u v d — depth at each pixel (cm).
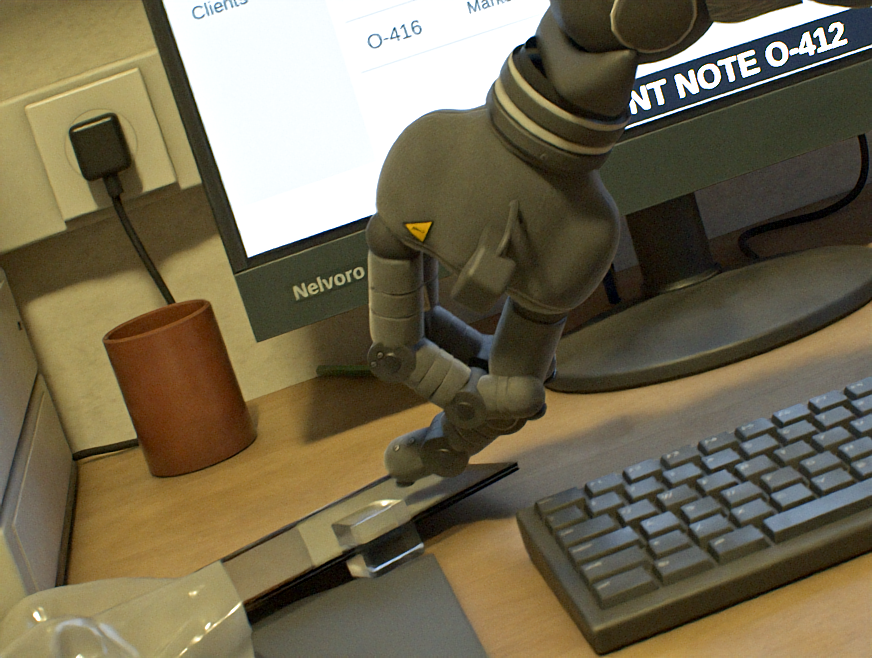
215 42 100.4
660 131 105.8
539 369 82.6
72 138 116.8
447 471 86.4
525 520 80.5
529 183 75.7
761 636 66.9
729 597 69.9
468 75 103.3
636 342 104.9
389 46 102.2
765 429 80.9
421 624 77.2
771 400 92.7
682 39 71.1
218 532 100.1
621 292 121.7
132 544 102.9
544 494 89.8
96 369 127.1
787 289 105.3
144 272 126.5
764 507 73.6
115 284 126.3
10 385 102.9
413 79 102.8
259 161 102.0
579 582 73.2
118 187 118.4
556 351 109.7
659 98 105.5
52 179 119.3
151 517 107.0
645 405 98.5
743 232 126.5
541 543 77.7
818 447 77.9
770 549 70.9
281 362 129.4
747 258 122.7
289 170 102.5
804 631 66.1
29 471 99.0
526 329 81.1
